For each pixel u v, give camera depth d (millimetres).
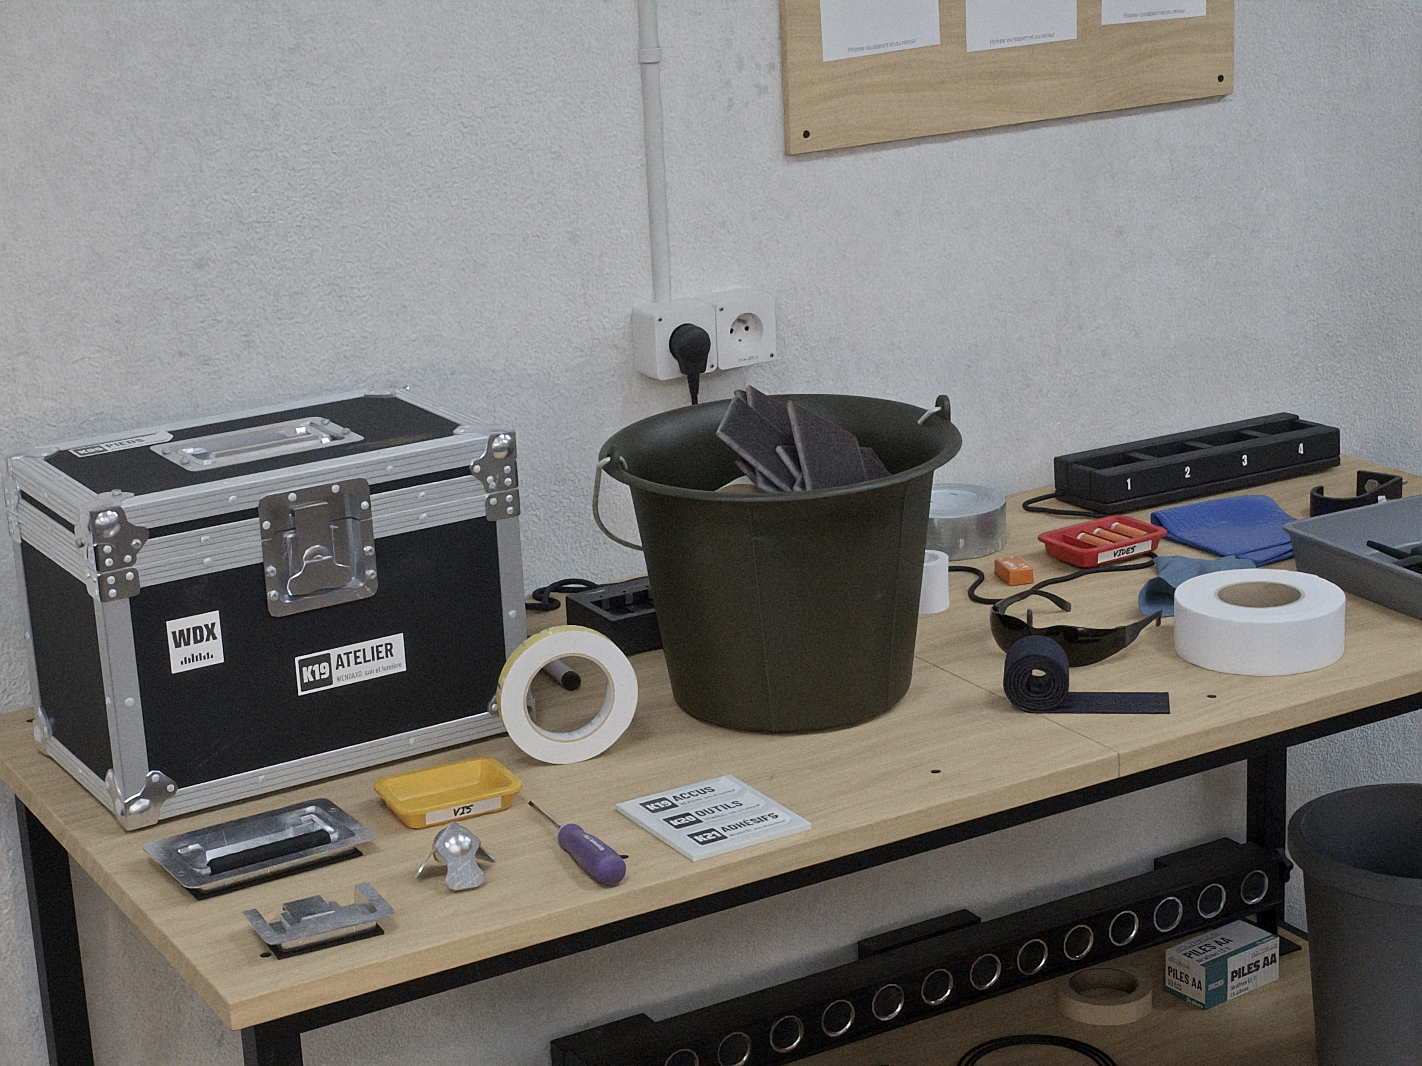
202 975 1943
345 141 2549
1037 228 2988
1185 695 2394
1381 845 2956
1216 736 2324
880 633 2329
